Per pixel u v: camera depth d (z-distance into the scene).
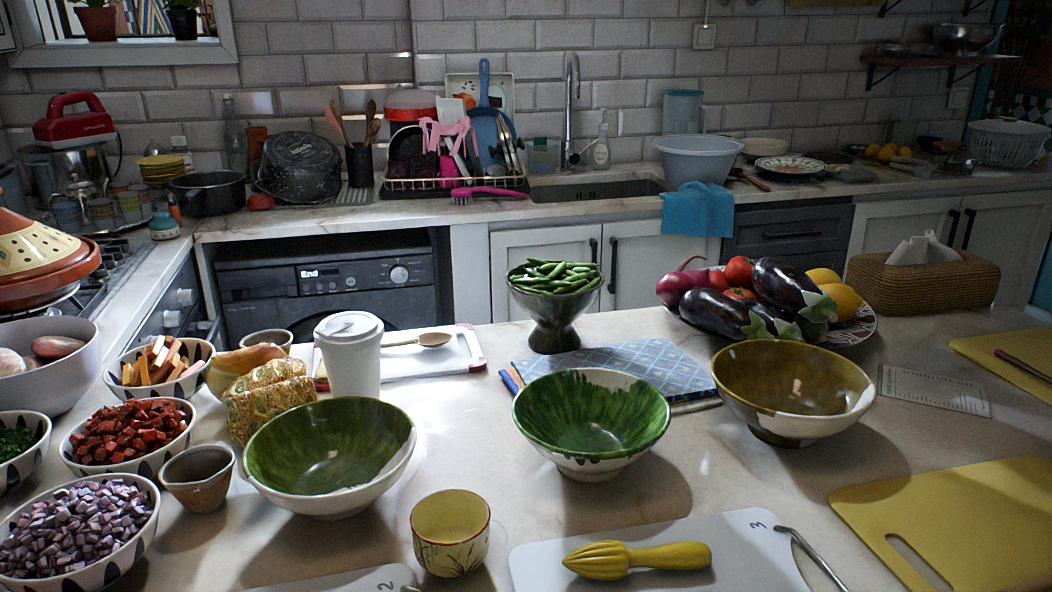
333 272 1.955
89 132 2.041
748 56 2.470
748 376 1.012
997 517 0.795
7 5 1.998
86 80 2.130
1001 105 4.074
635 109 2.457
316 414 0.888
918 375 1.096
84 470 0.796
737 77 2.496
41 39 2.092
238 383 0.969
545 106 2.376
